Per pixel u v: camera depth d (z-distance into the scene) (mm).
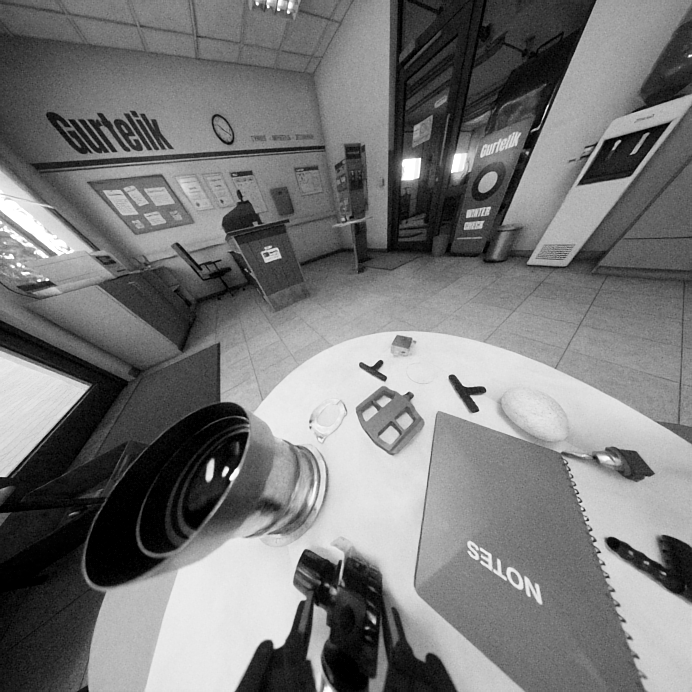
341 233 4325
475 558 150
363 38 2001
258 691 81
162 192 2426
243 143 2656
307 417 312
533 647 117
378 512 195
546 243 1506
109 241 2364
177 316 2022
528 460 195
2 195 1380
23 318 1033
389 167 2576
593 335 886
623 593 130
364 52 2063
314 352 1272
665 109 912
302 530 178
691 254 993
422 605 144
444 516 175
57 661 430
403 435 234
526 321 1072
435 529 169
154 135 2171
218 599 168
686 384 628
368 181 2947
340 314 1675
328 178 3605
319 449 263
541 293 1275
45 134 1790
